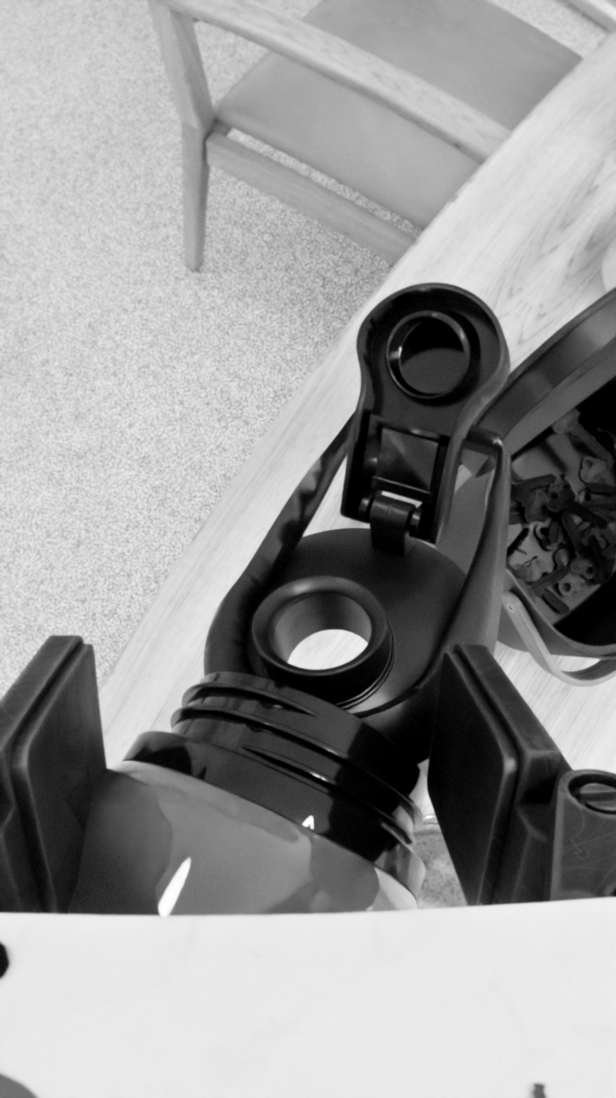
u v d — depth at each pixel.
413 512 0.144
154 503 1.139
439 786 0.122
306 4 1.102
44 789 0.082
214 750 0.107
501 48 0.763
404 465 0.140
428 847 0.479
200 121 0.687
